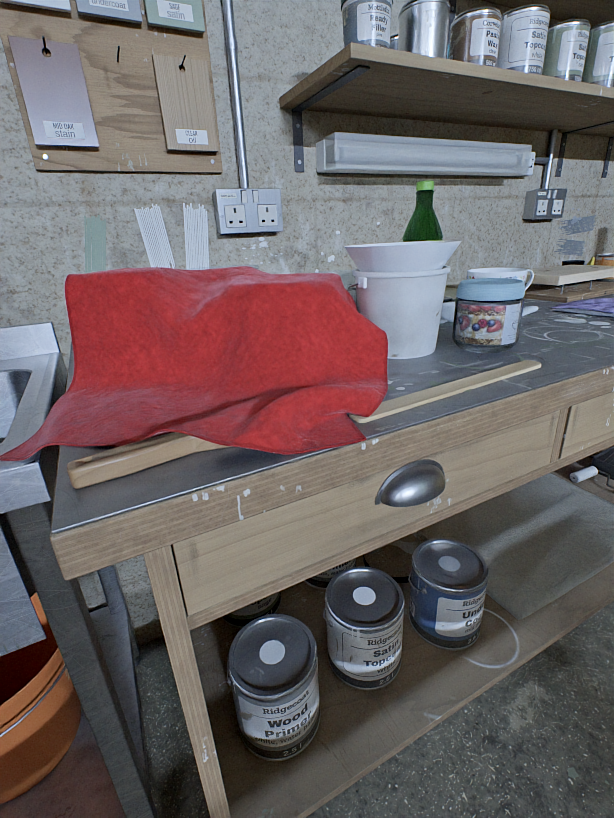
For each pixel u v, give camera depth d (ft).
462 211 3.897
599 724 3.000
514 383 1.485
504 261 4.361
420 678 2.661
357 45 2.112
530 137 3.990
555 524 3.930
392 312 1.758
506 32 2.694
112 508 0.897
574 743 2.898
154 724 3.151
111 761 1.941
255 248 3.113
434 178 3.640
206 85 2.570
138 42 2.385
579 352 1.798
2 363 2.495
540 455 1.939
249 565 1.334
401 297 1.720
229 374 1.498
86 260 2.639
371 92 2.655
